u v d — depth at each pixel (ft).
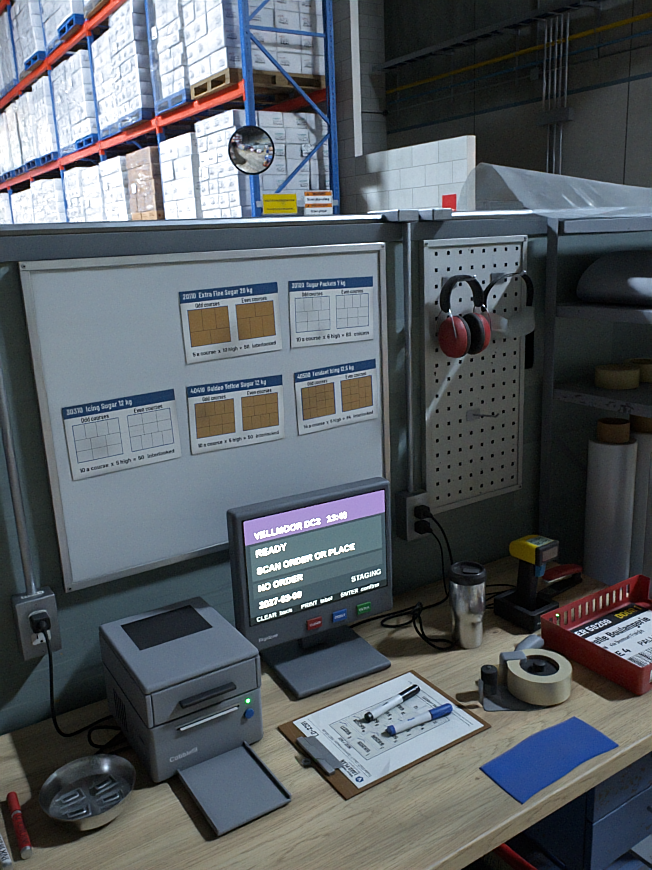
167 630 4.595
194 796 3.998
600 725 4.514
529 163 38.330
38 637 4.614
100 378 4.627
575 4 33.810
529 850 6.516
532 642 5.189
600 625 5.593
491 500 6.785
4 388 4.310
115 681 4.532
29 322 4.332
